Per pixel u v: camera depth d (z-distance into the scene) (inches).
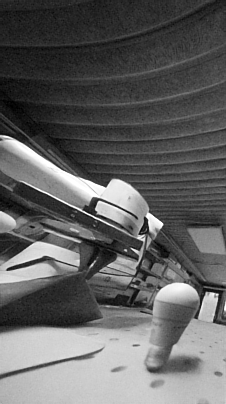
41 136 42.32
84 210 8.45
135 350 6.04
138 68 28.60
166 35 25.57
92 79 31.92
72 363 4.48
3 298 6.30
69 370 4.11
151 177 44.93
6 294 6.41
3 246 41.94
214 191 43.75
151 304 85.58
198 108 29.70
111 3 25.63
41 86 36.00
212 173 38.98
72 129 40.66
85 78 32.16
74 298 8.76
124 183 11.62
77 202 11.95
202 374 4.90
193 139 33.66
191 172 40.22
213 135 32.21
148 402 3.17
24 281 7.17
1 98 41.27
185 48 25.72
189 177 41.56
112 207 10.48
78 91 34.06
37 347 5.19
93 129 38.77
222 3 23.07
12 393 3.32
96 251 9.91
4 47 33.90
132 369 4.42
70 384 3.56
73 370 4.12
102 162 45.70
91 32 28.00
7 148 10.19
